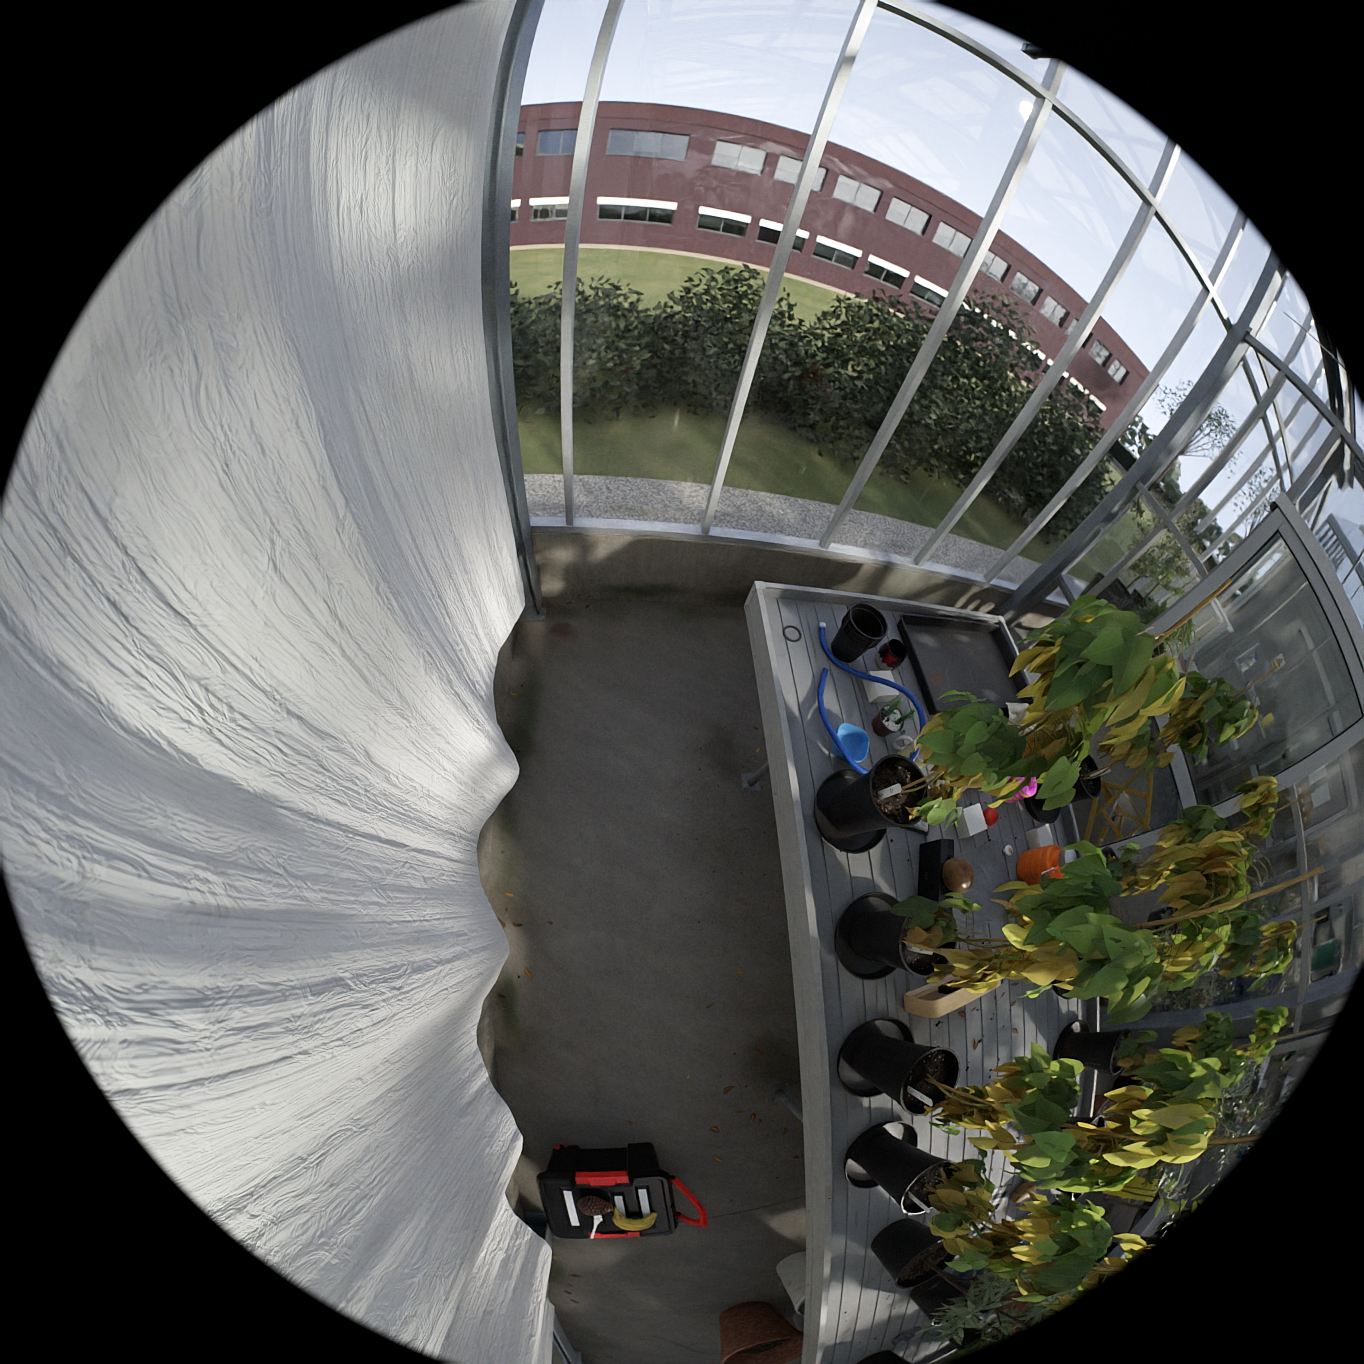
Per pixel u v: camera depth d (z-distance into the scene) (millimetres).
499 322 786
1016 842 1039
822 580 2079
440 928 571
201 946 112
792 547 1872
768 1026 1294
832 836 958
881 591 2175
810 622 1278
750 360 1084
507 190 478
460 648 859
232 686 234
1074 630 369
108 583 79
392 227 229
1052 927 348
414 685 540
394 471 502
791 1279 481
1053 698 360
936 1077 520
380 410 416
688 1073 1158
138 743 117
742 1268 594
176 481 113
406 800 606
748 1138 1027
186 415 94
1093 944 279
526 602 1961
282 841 274
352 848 415
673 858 1572
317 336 189
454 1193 253
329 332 231
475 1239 186
